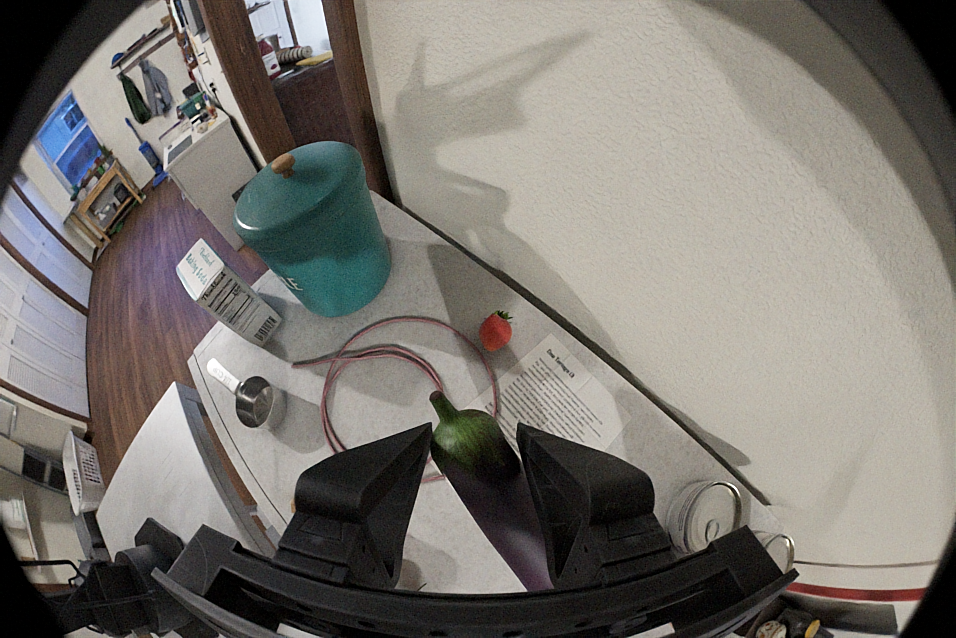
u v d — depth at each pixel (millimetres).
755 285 142
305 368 283
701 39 68
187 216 1564
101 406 866
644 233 189
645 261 206
